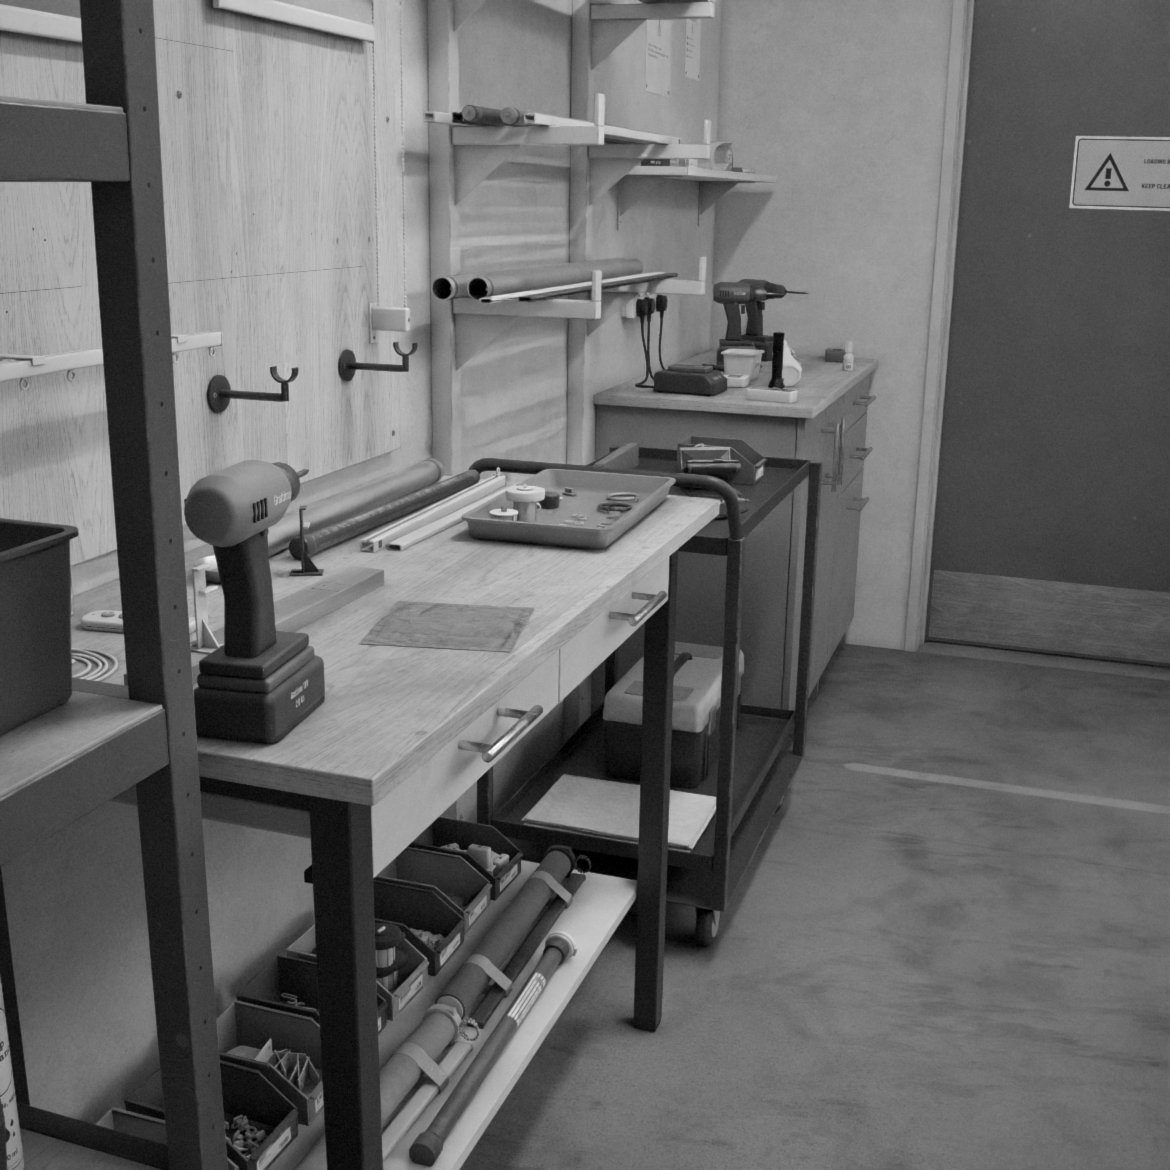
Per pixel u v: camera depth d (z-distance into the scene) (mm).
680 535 1920
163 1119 1561
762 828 2778
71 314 1489
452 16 2248
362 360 2125
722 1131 2054
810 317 4144
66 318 1482
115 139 895
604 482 2143
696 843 2542
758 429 3158
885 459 4176
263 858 2029
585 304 2286
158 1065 1821
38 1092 1591
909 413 4119
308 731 1180
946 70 3849
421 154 2282
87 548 1555
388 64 2104
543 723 3150
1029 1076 2193
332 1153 1264
